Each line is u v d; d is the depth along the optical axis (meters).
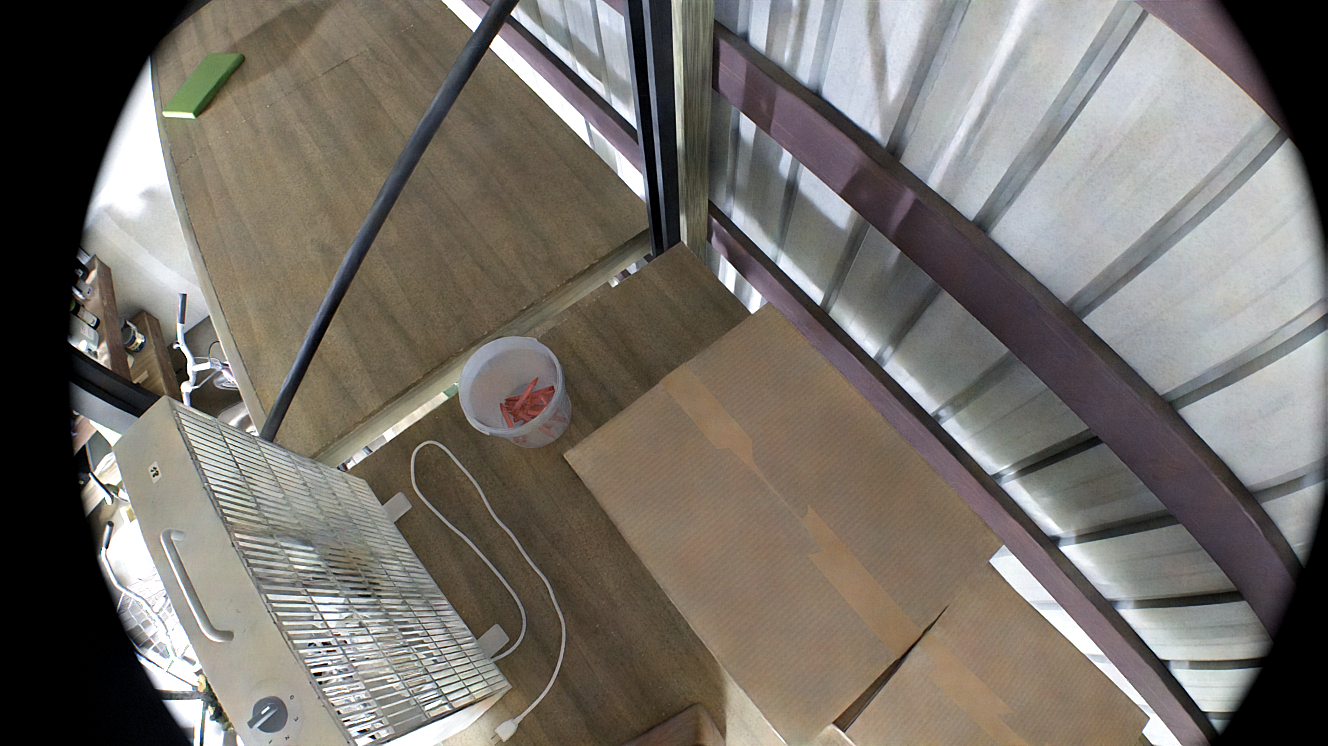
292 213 1.390
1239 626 0.872
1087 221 0.735
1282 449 0.648
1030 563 1.333
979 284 0.934
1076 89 0.651
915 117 0.895
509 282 1.307
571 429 1.168
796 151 1.117
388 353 1.231
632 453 0.783
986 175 0.831
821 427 0.801
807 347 0.852
